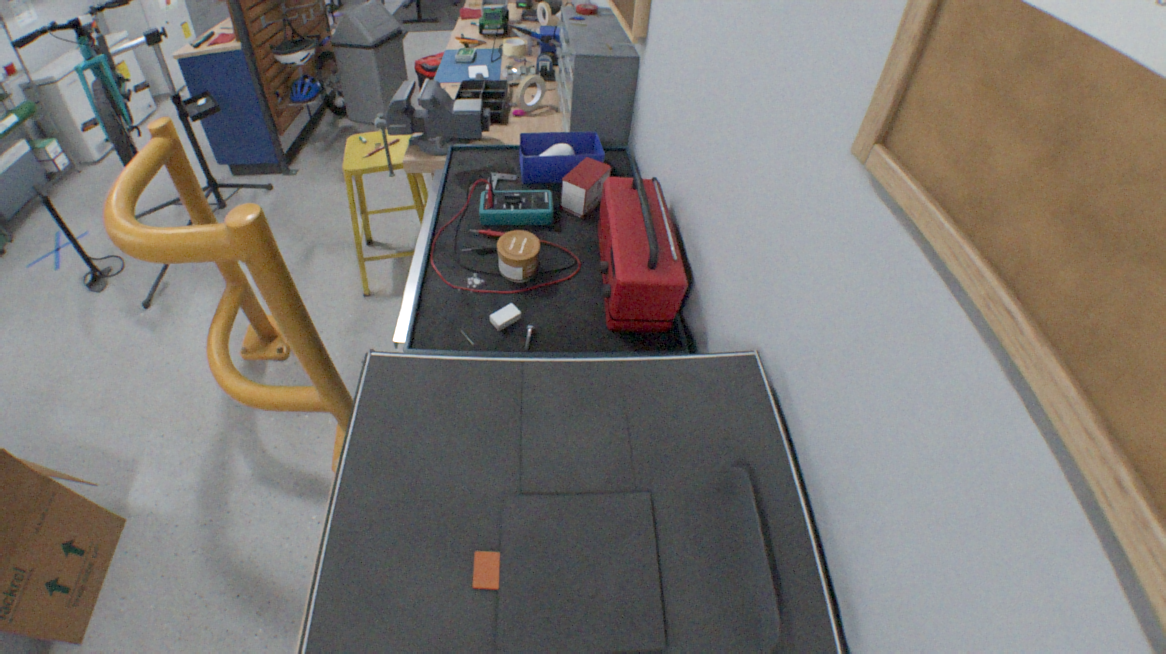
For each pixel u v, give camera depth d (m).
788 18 0.423
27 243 2.394
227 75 2.370
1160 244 0.095
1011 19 0.162
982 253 0.195
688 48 0.743
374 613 0.284
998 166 0.183
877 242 0.308
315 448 1.514
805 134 0.413
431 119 1.238
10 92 2.629
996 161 0.184
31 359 1.707
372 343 1.873
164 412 1.577
